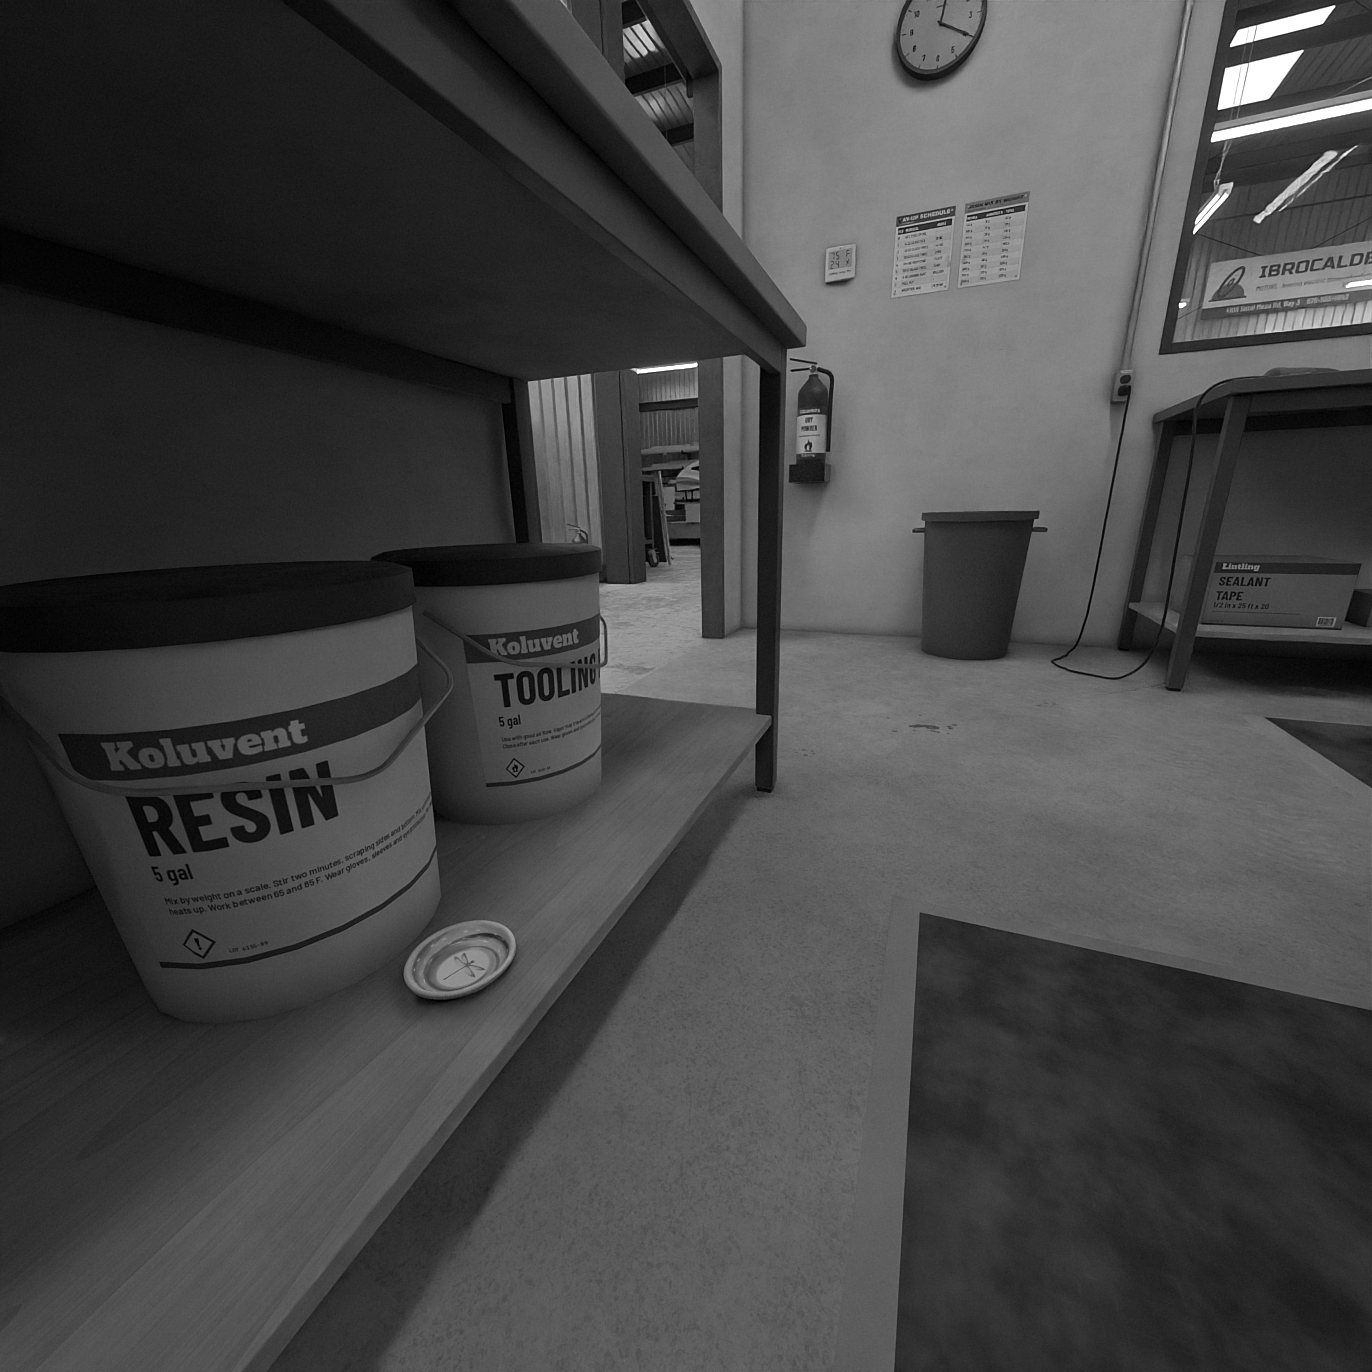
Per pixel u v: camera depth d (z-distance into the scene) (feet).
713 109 7.243
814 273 8.180
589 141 1.490
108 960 1.882
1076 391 7.449
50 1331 1.019
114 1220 1.179
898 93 7.297
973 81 7.004
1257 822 3.634
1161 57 6.376
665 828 2.590
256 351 2.709
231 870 1.496
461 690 2.429
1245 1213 1.625
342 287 2.394
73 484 2.181
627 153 1.543
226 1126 1.357
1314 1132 1.828
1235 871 3.161
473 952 1.842
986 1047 2.139
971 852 3.389
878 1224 1.630
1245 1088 1.969
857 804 3.965
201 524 2.571
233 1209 1.193
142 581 1.525
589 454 16.340
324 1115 1.377
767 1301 1.489
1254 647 7.487
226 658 1.358
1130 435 7.368
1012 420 7.788
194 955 1.550
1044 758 4.612
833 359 8.388
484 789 2.585
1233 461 5.473
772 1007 2.366
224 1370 0.967
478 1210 1.698
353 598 1.539
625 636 9.526
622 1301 1.495
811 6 7.383
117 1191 1.230
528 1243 1.618
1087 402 7.438
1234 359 6.818
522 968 1.810
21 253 1.890
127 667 1.290
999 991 2.384
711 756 3.337
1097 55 6.555
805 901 2.999
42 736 1.370
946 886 3.092
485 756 2.528
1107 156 6.749
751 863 3.332
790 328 3.088
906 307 7.885
